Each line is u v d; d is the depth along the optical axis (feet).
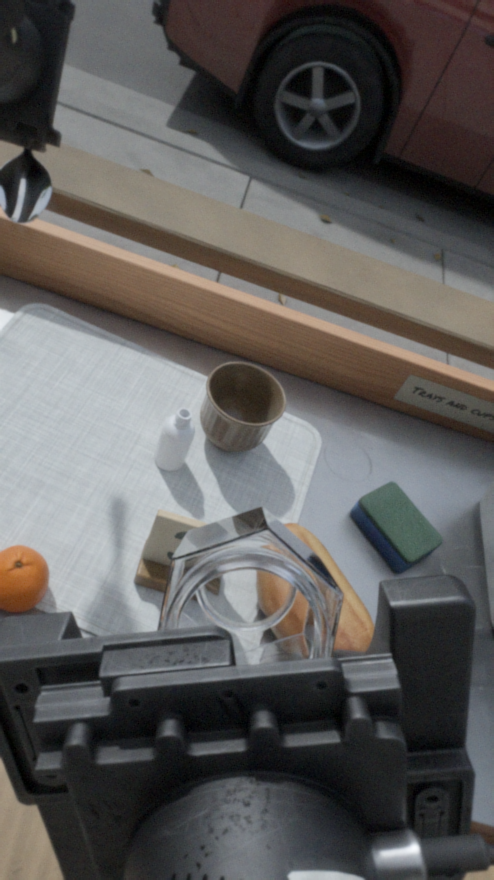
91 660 0.489
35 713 0.471
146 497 2.356
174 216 2.927
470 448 3.026
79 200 2.819
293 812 0.443
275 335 2.822
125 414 2.554
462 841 0.489
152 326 2.910
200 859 0.417
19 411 2.422
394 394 2.959
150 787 0.470
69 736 0.456
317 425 2.835
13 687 0.499
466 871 0.483
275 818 0.436
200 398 2.715
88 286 2.797
